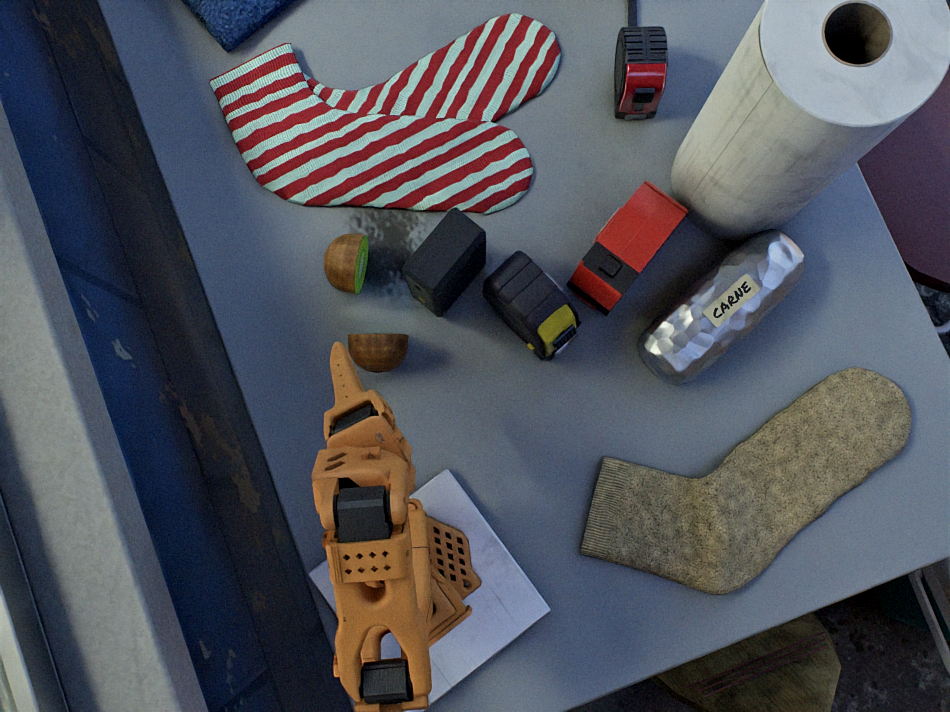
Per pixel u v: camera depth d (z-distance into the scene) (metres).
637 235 0.791
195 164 0.888
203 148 0.890
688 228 0.871
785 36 0.600
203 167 0.888
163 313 1.069
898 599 1.429
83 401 0.654
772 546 0.820
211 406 1.116
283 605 1.094
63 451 0.640
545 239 0.872
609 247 0.799
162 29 0.908
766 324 0.857
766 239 0.824
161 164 0.889
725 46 0.895
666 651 0.819
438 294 0.763
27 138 0.851
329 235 0.876
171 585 0.769
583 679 0.817
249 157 0.879
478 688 0.818
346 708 1.208
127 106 1.305
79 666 0.621
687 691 1.346
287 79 0.882
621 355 0.856
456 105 0.882
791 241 0.828
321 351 0.861
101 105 1.162
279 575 1.128
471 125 0.873
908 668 1.522
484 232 0.762
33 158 0.846
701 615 0.823
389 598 0.603
